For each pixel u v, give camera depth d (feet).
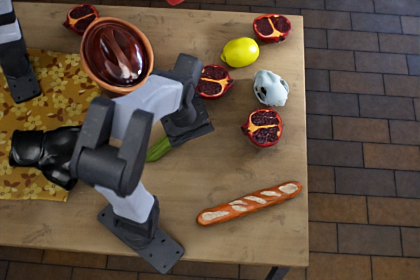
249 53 3.941
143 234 3.174
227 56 3.969
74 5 4.447
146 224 3.023
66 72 4.091
